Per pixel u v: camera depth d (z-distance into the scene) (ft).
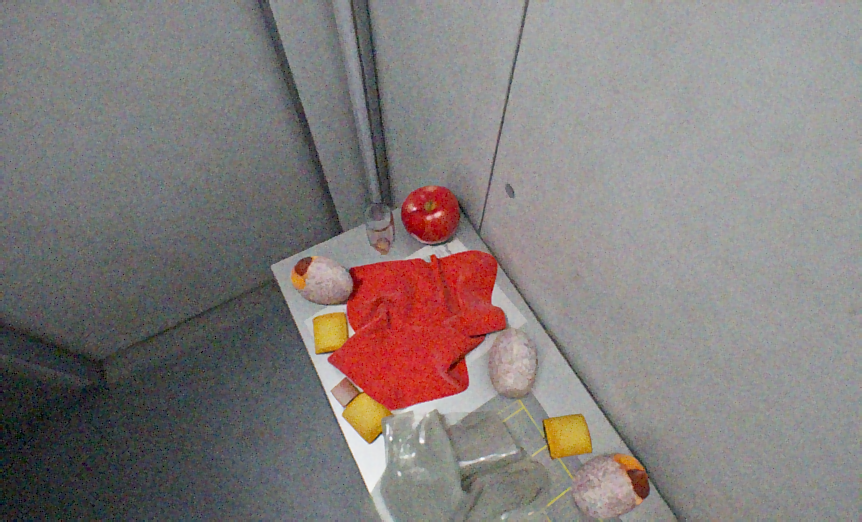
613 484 1.476
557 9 1.087
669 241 1.092
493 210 1.956
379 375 1.840
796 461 1.037
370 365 1.842
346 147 3.775
